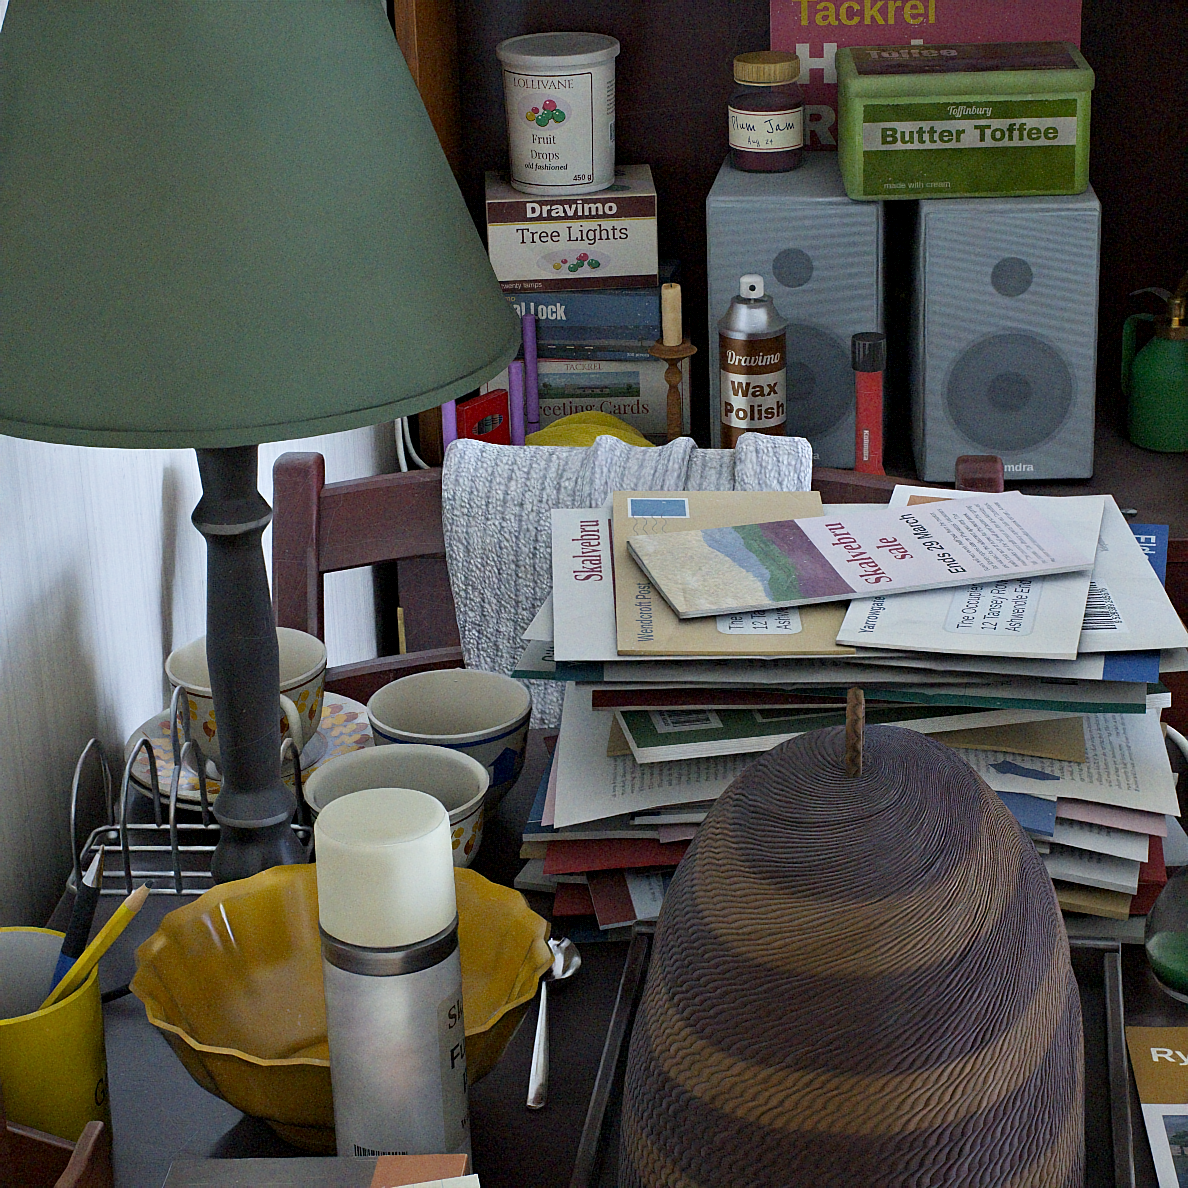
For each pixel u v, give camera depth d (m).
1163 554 1.464
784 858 1.077
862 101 2.354
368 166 1.163
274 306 1.139
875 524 1.467
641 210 2.542
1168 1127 1.225
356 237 1.156
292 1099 1.180
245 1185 1.069
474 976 1.294
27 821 1.475
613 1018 1.280
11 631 1.447
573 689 1.485
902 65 2.385
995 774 1.371
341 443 2.297
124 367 1.136
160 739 1.582
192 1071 1.210
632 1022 1.295
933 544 1.441
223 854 1.335
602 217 2.543
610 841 1.405
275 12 1.140
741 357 2.348
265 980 1.304
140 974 1.232
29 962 1.248
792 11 2.532
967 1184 1.037
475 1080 1.219
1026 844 1.144
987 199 2.382
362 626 2.392
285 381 1.140
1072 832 1.360
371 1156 1.080
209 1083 1.208
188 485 1.804
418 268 1.178
